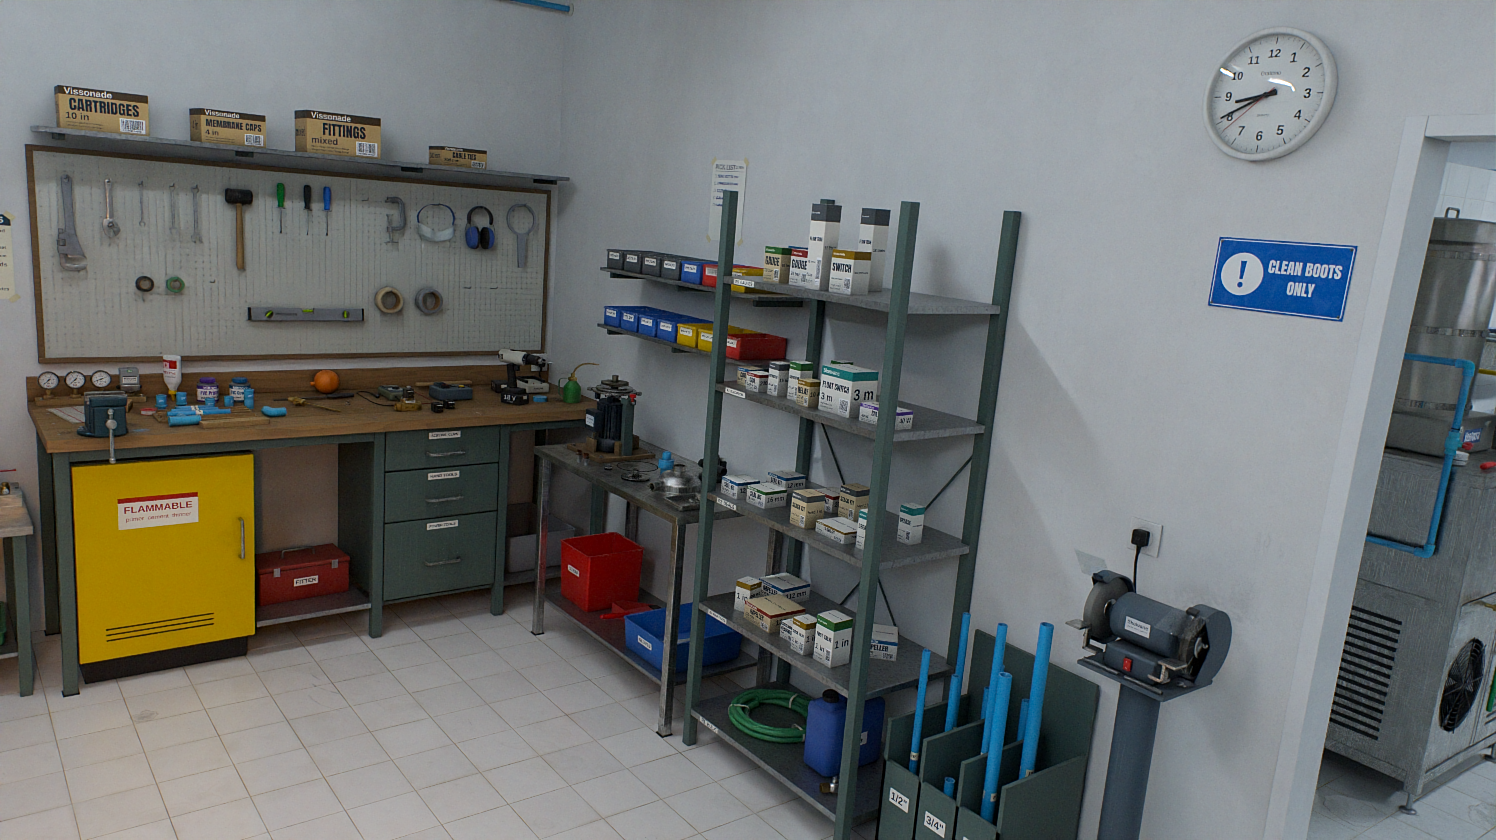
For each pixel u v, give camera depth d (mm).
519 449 5209
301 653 4106
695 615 3542
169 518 3740
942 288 3173
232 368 4353
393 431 4147
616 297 4679
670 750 3594
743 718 3472
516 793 3272
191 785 3196
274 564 4177
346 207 4467
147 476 3671
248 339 4346
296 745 3453
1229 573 2522
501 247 4913
